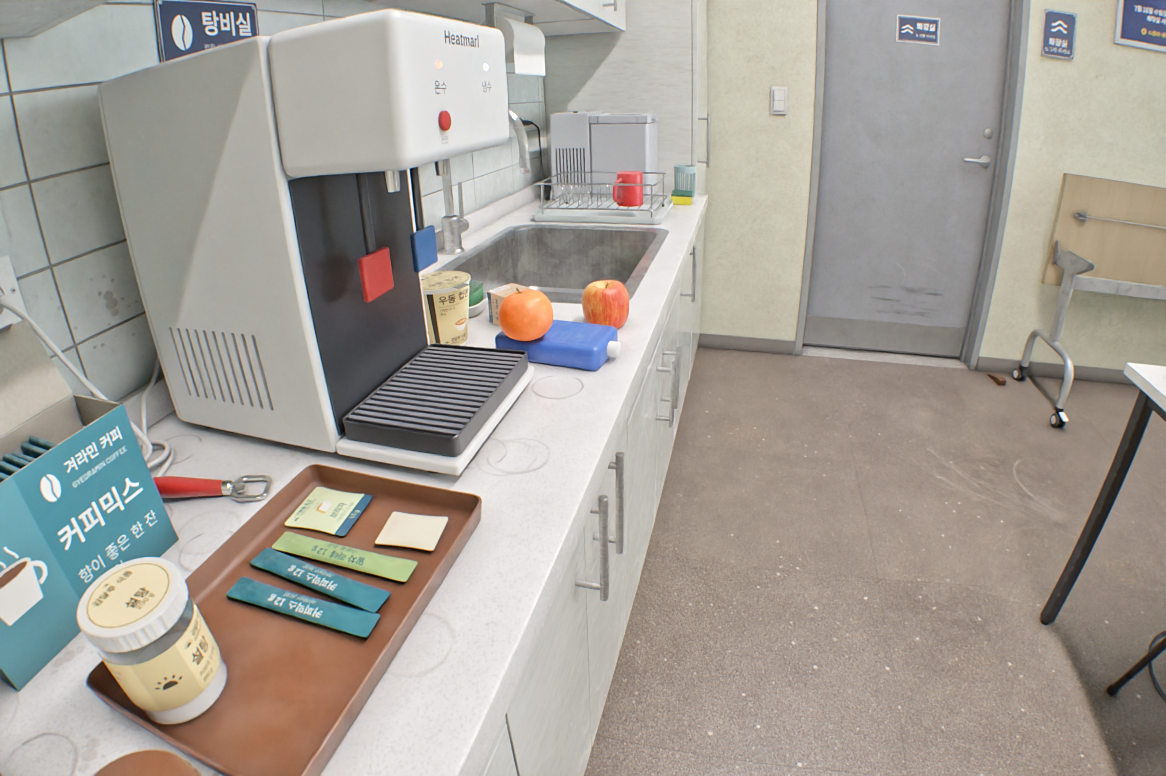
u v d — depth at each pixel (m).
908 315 2.729
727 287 2.828
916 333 2.751
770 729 1.124
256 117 0.469
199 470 0.599
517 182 1.955
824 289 2.805
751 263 2.748
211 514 0.529
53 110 0.518
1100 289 2.020
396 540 0.488
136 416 0.664
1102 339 2.354
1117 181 1.935
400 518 0.513
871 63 2.323
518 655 0.404
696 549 1.673
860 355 2.827
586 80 2.056
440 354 0.752
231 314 0.572
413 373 0.703
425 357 0.746
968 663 1.195
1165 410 0.863
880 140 2.448
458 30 0.498
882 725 1.091
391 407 0.629
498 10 1.346
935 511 1.724
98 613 0.288
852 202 2.600
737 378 2.655
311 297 0.547
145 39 0.617
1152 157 1.969
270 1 0.816
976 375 2.567
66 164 0.547
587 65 2.032
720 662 1.303
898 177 2.489
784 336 2.845
